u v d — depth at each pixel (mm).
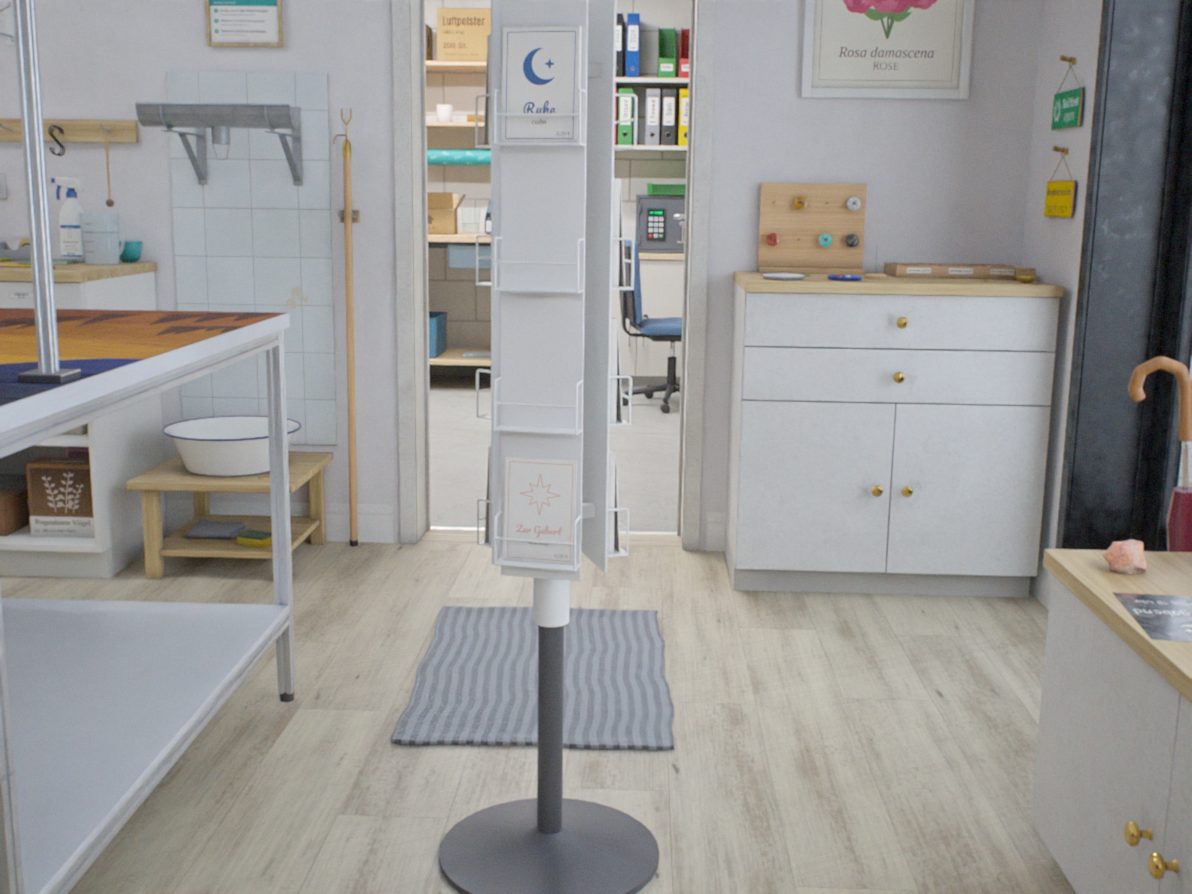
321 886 2078
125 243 3894
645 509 4628
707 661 3114
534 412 1968
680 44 7549
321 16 3841
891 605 3565
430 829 2270
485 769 2510
